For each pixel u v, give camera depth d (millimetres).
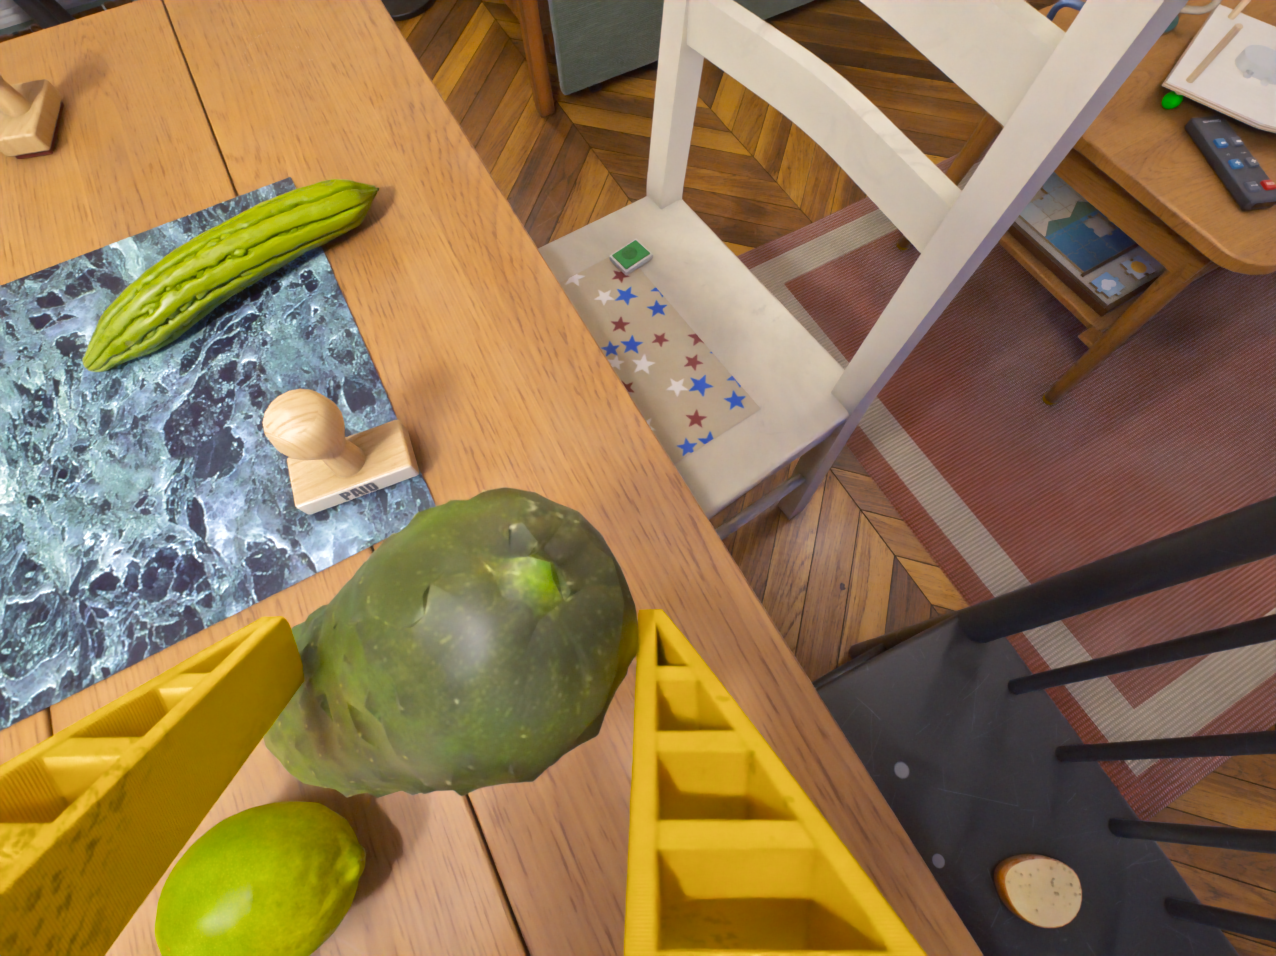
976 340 1227
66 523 314
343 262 381
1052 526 1068
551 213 1394
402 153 419
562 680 83
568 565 89
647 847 67
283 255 360
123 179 415
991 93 393
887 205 504
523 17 1305
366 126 431
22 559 306
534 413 335
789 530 1080
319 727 120
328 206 360
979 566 1042
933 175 460
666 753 80
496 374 346
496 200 400
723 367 686
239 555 305
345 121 434
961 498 1092
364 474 301
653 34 1447
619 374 685
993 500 1089
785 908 70
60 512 316
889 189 494
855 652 957
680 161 734
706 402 668
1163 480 1099
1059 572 1035
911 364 1207
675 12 586
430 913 245
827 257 1320
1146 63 912
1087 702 953
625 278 739
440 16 1698
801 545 1068
